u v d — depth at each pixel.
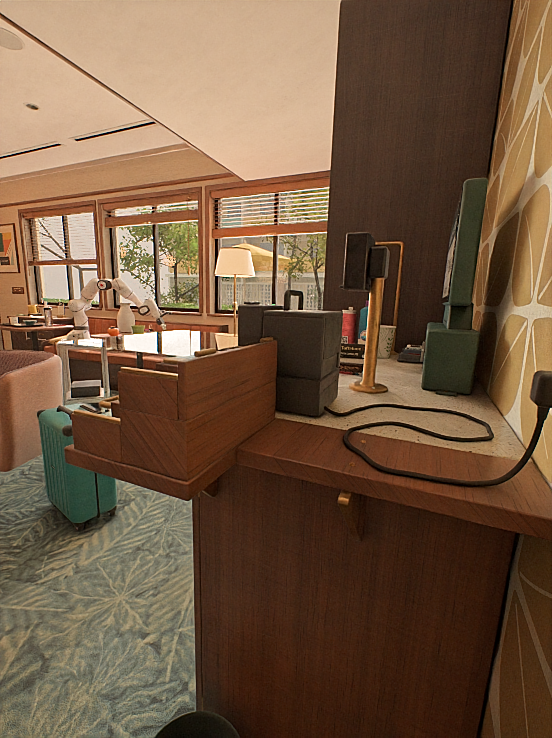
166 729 0.674
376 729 0.579
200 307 4.001
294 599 0.602
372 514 0.516
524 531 0.314
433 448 0.446
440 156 1.191
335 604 0.570
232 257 3.203
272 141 2.635
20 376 1.647
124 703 0.935
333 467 0.387
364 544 0.530
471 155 1.155
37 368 1.748
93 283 3.097
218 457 0.397
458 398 0.694
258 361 0.467
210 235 3.817
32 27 1.580
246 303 0.576
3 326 3.684
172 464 0.351
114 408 0.453
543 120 0.563
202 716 0.698
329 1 1.397
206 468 0.376
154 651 1.075
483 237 1.112
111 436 0.381
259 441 0.452
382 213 1.296
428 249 1.254
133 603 1.241
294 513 0.572
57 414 1.636
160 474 0.360
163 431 0.348
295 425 0.514
